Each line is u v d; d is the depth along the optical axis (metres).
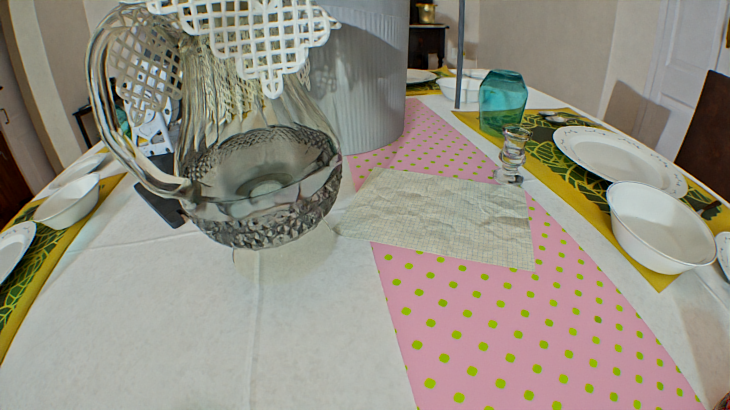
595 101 1.363
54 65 1.285
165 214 0.336
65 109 1.472
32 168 1.459
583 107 1.470
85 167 0.548
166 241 0.307
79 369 0.162
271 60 0.158
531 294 0.223
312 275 0.261
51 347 0.172
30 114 1.347
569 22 1.365
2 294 0.209
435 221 0.310
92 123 1.817
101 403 0.143
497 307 0.217
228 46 0.137
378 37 0.355
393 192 0.360
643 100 1.239
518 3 1.757
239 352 0.197
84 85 1.670
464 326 0.207
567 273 0.236
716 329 0.148
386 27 0.353
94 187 0.362
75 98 1.576
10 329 0.171
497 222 0.302
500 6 1.977
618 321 0.185
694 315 0.168
